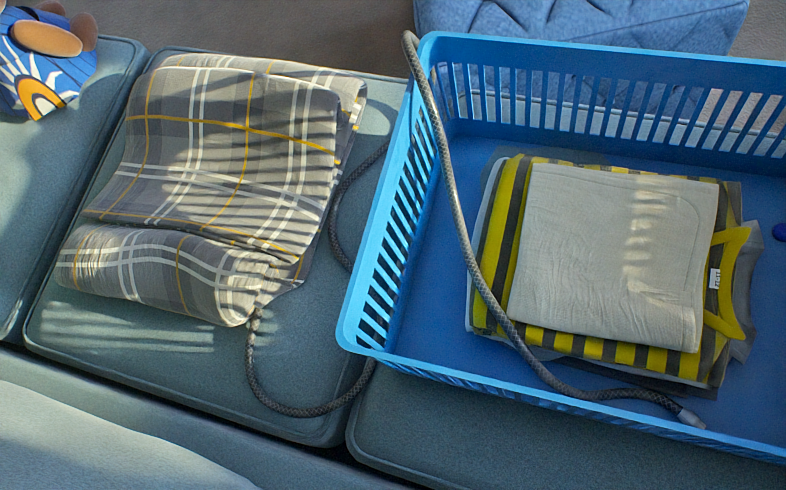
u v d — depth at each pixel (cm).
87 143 101.2
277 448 75.6
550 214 70.2
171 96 87.8
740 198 68.0
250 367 79.0
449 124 82.8
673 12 91.6
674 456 67.1
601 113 84.9
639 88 106.9
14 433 61.1
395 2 151.5
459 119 82.3
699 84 64.2
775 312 69.9
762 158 72.6
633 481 67.2
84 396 82.0
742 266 69.6
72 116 101.6
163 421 78.6
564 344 65.9
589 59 65.2
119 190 88.9
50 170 98.9
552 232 69.5
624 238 67.6
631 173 71.0
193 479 61.8
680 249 65.9
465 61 71.0
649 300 64.1
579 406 52.2
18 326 93.7
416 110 69.6
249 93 84.5
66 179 99.0
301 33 154.0
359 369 82.5
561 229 69.4
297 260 83.0
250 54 155.0
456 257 79.6
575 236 68.8
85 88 103.0
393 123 89.4
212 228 79.7
